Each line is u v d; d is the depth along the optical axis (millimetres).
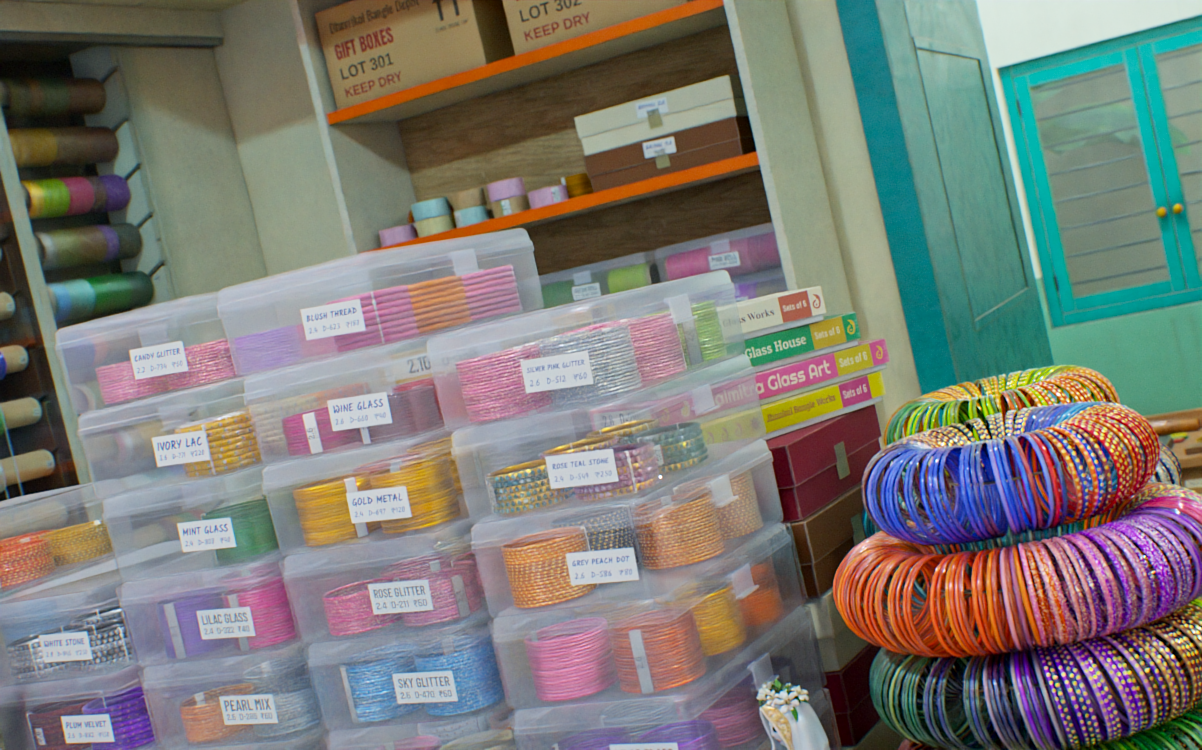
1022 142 6310
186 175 3452
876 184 2980
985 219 3590
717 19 2976
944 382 2983
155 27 3389
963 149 3507
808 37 3005
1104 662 1120
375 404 1286
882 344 1666
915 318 2988
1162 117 6074
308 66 3194
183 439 1353
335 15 3181
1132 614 1113
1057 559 1116
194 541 1371
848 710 1512
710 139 2900
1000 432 1272
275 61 3528
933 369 2988
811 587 1504
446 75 3095
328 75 3230
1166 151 6086
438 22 3082
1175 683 1126
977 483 1204
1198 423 6084
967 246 3355
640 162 2966
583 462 1227
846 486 1606
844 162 3013
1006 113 6307
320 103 3195
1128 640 1135
